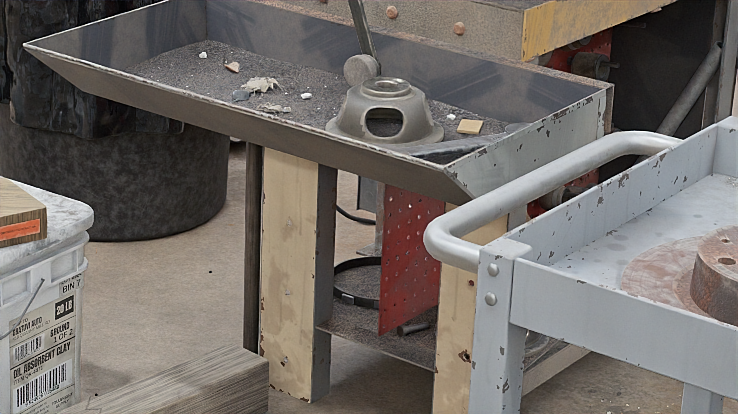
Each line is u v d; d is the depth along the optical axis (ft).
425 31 7.894
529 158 6.923
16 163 10.741
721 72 9.420
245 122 7.096
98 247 10.680
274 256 8.843
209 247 10.752
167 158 10.621
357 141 6.638
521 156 6.867
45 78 10.131
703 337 3.870
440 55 7.742
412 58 7.839
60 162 10.539
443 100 7.804
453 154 7.282
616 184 4.646
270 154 8.672
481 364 4.263
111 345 9.478
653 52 9.783
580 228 4.543
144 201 10.662
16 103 10.231
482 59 7.615
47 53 7.526
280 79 8.084
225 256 10.637
